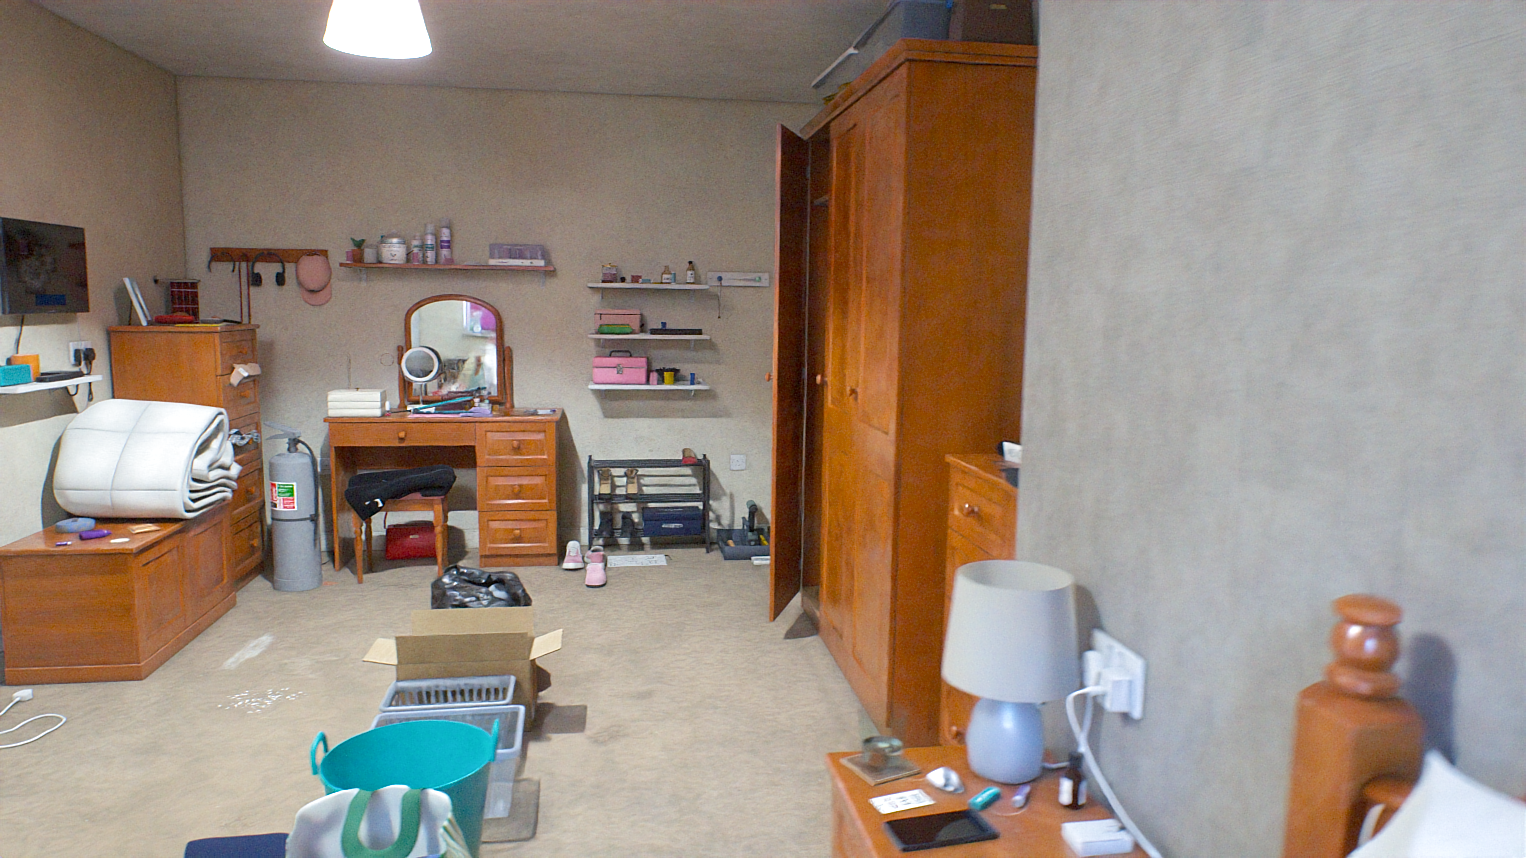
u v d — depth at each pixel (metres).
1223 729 1.220
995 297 2.824
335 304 5.082
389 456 5.185
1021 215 2.804
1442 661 0.894
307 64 4.573
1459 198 0.873
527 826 2.527
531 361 5.275
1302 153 1.074
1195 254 1.275
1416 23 0.918
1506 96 0.825
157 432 3.778
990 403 2.864
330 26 2.883
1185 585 1.302
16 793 2.637
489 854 2.396
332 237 5.037
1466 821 0.682
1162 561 1.356
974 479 2.598
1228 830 1.211
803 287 4.134
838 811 1.595
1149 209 1.383
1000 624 1.470
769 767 2.870
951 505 2.776
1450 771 0.753
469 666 3.023
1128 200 1.440
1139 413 1.414
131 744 2.941
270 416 5.104
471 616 3.224
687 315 5.373
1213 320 1.237
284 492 4.430
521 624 3.247
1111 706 1.412
